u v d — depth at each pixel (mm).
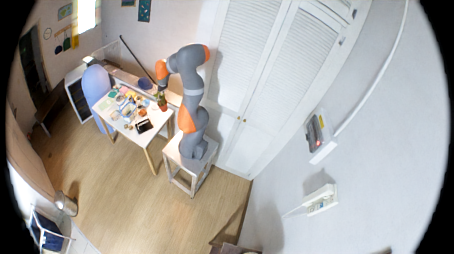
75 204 852
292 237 623
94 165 1379
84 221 831
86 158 1368
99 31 2221
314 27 665
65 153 1185
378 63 384
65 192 866
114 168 1503
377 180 286
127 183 1461
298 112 1084
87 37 1919
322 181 639
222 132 1519
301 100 1012
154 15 1888
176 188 1664
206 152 1264
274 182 1265
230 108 1286
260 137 1393
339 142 619
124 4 1761
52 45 887
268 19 740
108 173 1420
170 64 813
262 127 1304
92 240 738
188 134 1071
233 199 1776
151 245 1087
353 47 620
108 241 865
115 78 1566
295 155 1091
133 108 1302
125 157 1670
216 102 1290
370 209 260
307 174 815
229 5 748
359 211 309
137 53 2510
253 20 775
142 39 2260
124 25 2105
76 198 944
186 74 728
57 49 1078
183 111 871
